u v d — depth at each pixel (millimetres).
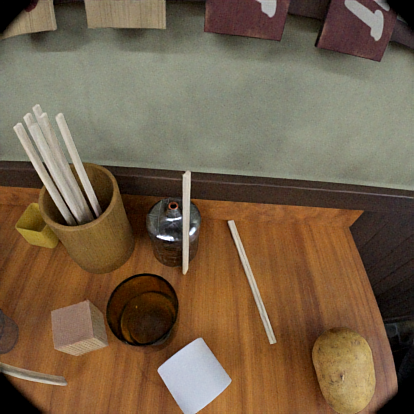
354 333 255
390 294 814
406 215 435
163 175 348
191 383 217
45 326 286
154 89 263
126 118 292
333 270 379
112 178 291
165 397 252
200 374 223
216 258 377
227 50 230
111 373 262
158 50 231
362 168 347
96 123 297
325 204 385
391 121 282
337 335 255
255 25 186
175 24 212
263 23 184
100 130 305
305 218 419
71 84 256
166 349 287
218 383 221
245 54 233
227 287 348
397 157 327
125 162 348
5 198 390
